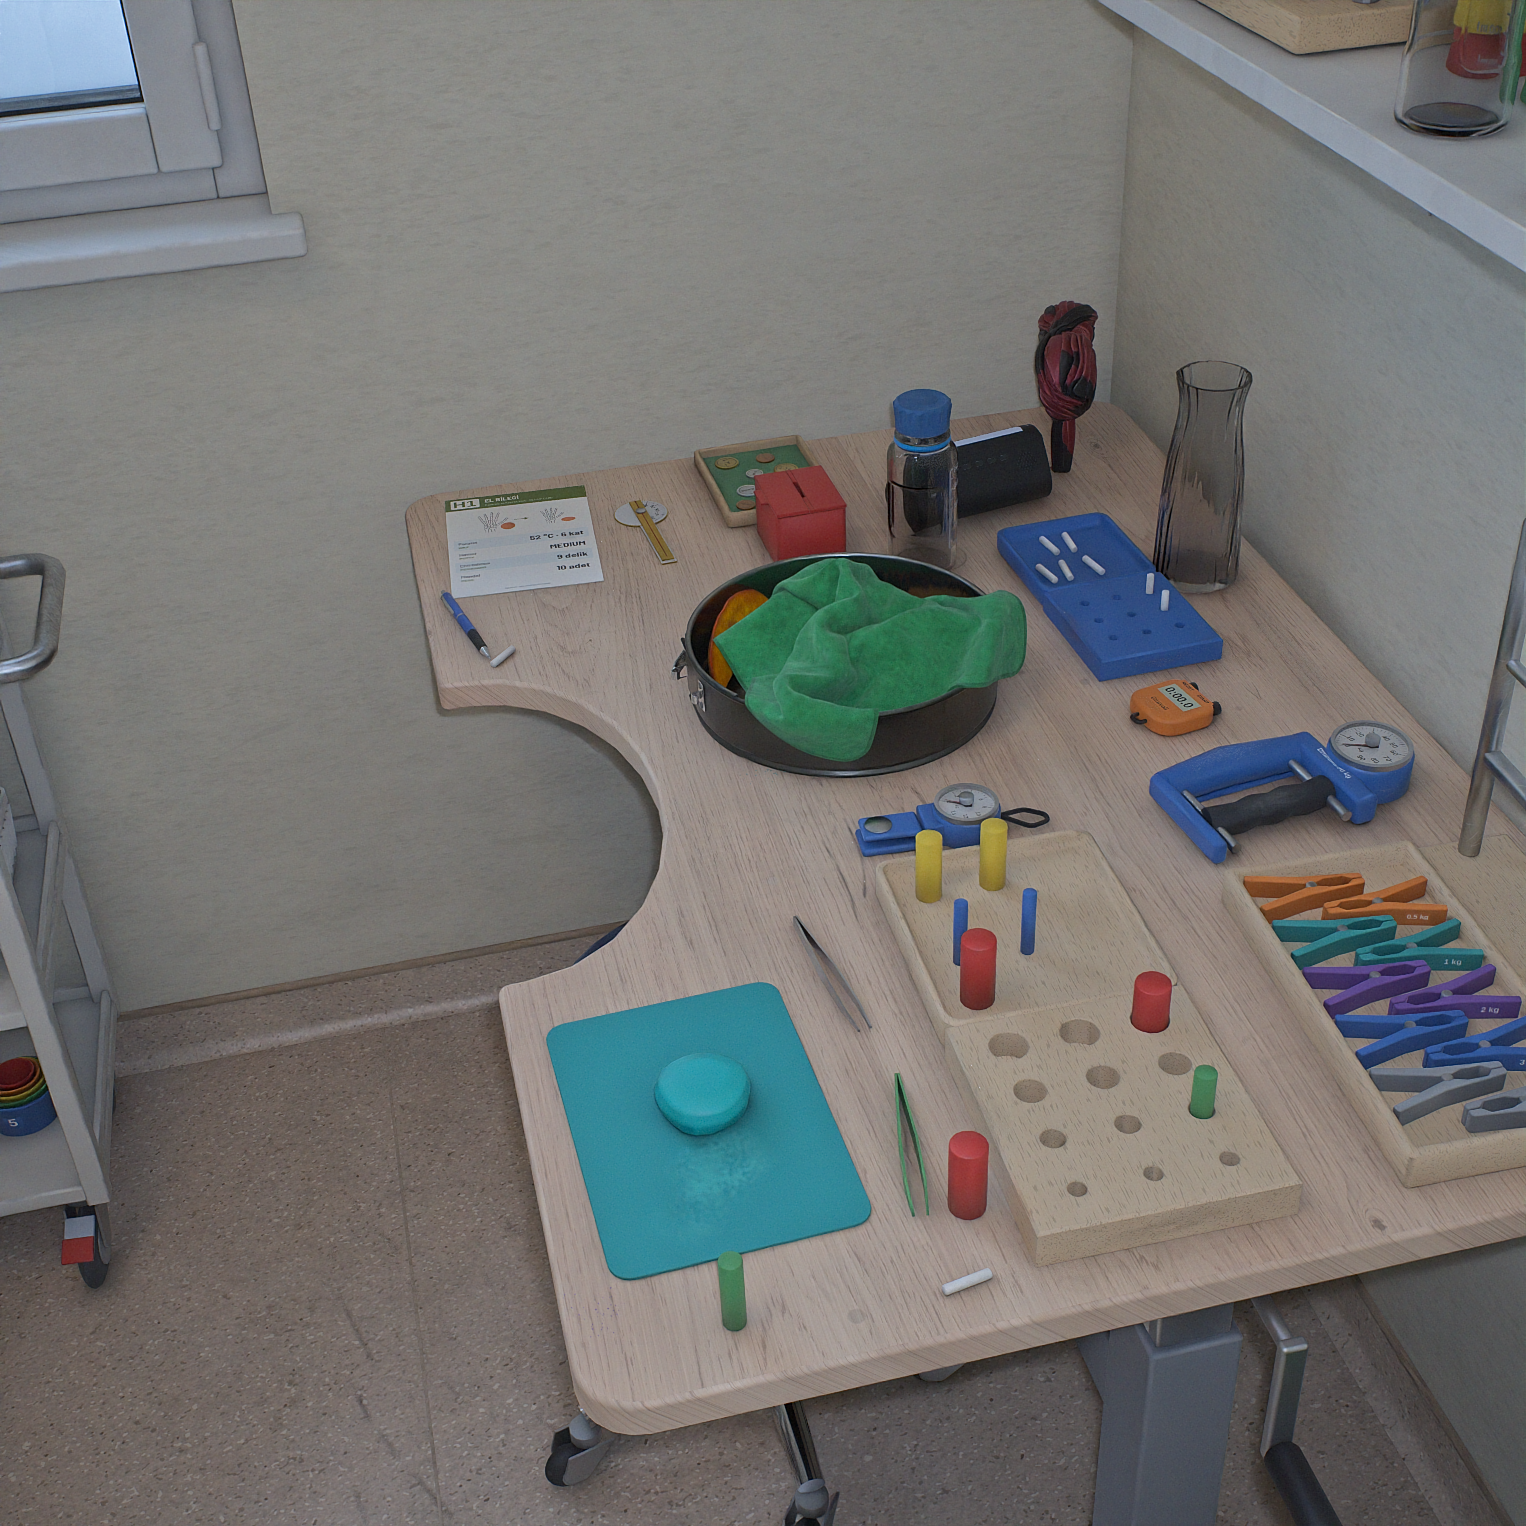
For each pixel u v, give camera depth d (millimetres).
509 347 2079
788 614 1687
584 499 2064
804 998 1410
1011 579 1890
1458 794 1576
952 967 1403
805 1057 1356
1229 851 1528
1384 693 1700
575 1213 1252
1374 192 1631
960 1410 2004
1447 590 1623
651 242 2051
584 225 2025
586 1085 1343
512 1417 2021
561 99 1950
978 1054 1312
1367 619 1765
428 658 2262
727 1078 1305
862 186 2071
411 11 1872
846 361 2178
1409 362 1622
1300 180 1751
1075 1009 1344
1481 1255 1755
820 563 1711
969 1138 1215
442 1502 1942
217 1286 2180
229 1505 1950
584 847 2461
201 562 2132
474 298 2040
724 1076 1306
